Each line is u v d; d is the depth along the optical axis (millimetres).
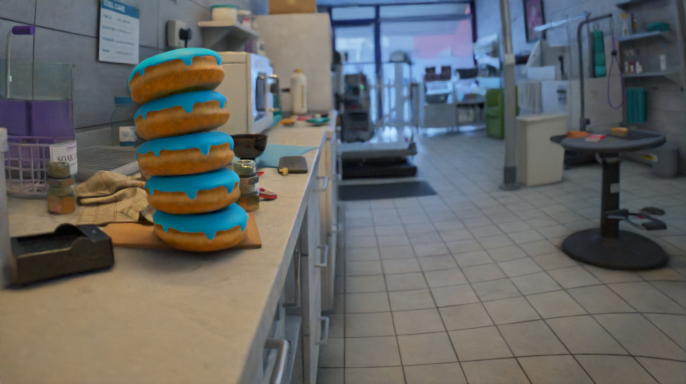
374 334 1413
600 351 1132
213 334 228
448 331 1365
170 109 377
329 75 2643
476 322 1396
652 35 3127
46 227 389
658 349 1135
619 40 3553
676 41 2881
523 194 3073
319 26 2698
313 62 2665
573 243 1894
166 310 255
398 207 3190
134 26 1141
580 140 1984
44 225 394
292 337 798
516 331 1286
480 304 1532
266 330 268
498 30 7709
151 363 191
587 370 1065
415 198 3400
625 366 1075
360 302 1702
